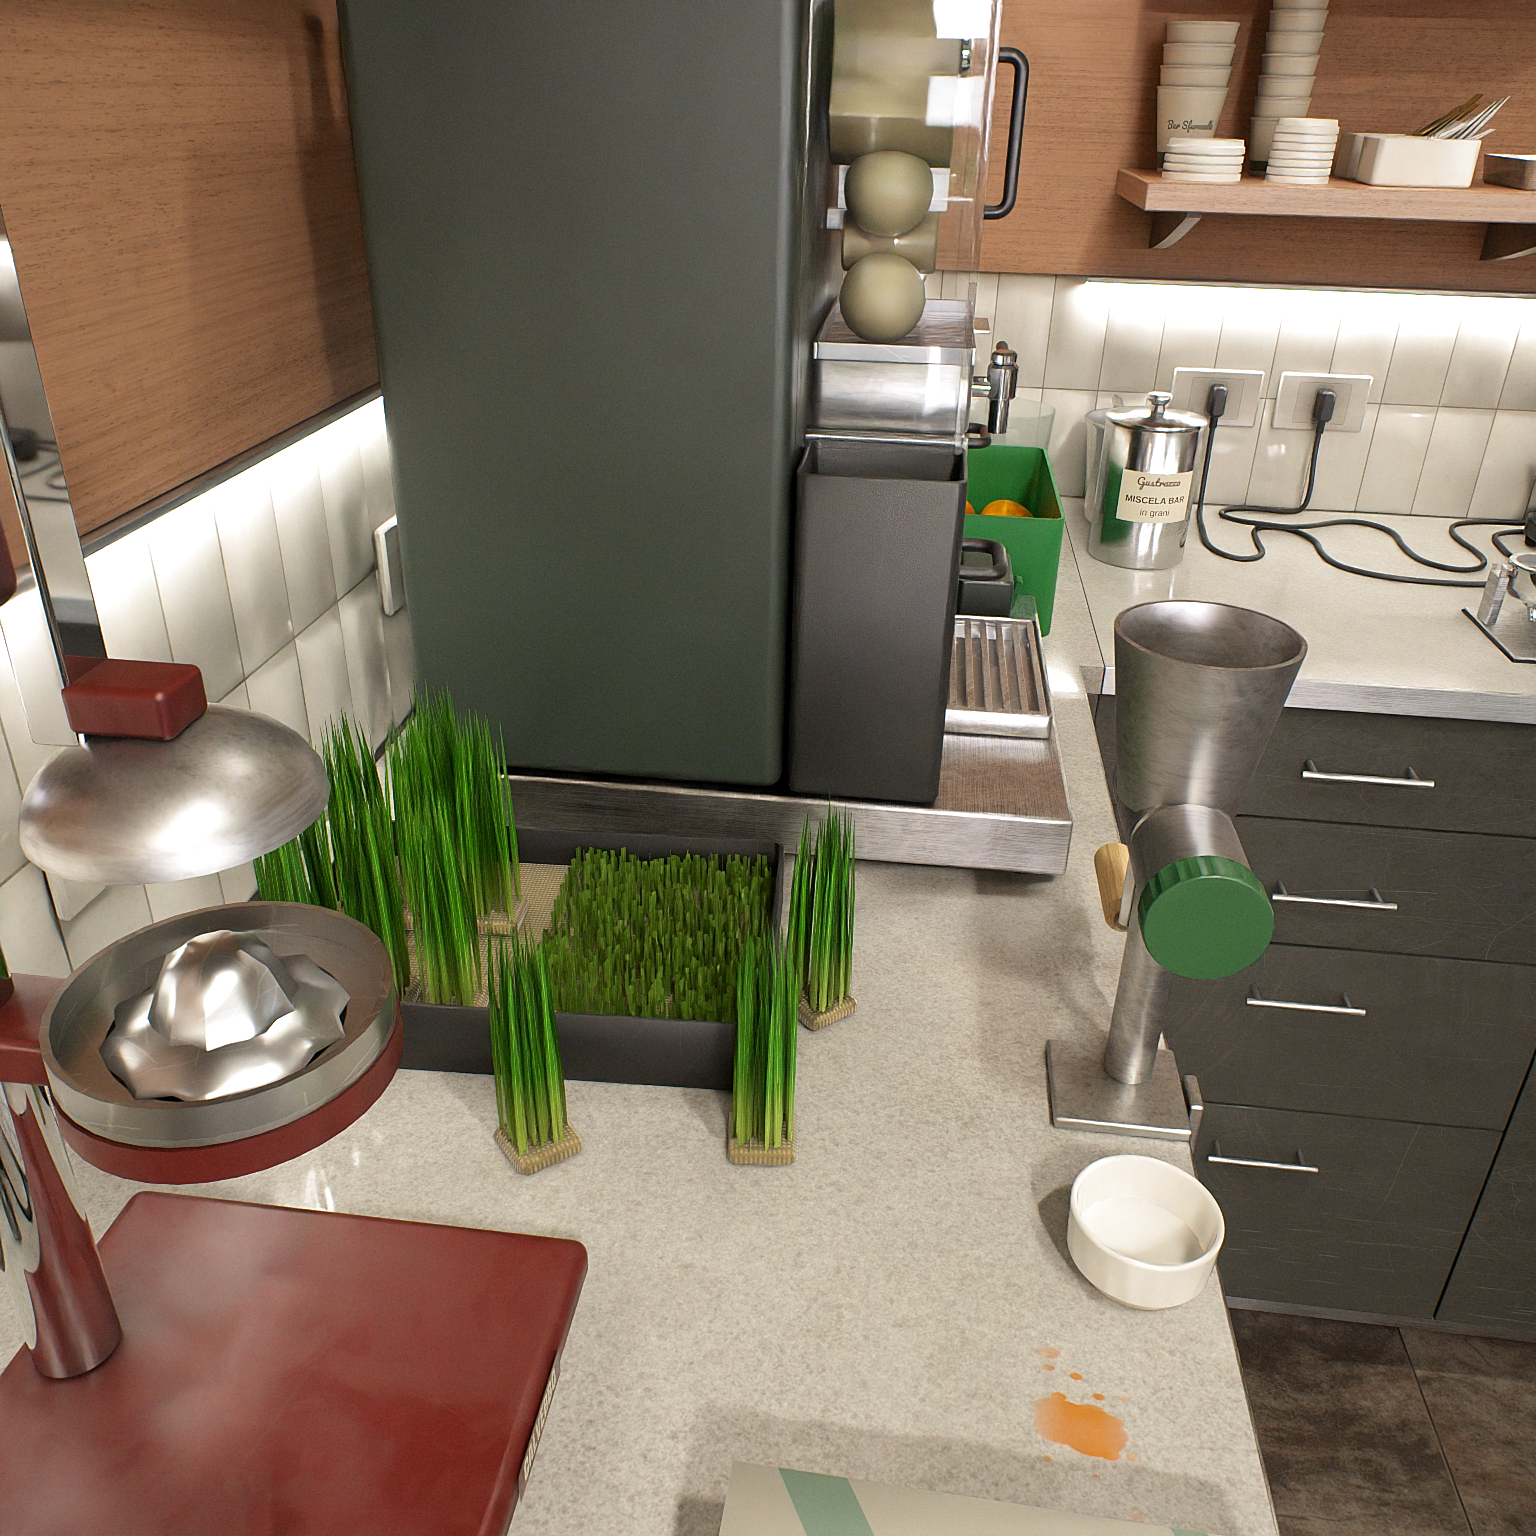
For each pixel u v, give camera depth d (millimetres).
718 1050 725
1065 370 1758
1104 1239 639
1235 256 1658
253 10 788
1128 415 1519
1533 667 1321
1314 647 1356
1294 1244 1649
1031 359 1757
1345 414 1731
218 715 408
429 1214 656
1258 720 614
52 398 633
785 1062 683
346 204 932
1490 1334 1773
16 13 589
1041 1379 579
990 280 1717
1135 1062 732
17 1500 490
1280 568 1581
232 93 772
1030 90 1600
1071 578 1532
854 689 884
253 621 864
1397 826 1362
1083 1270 615
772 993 643
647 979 785
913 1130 716
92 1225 645
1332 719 1315
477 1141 702
